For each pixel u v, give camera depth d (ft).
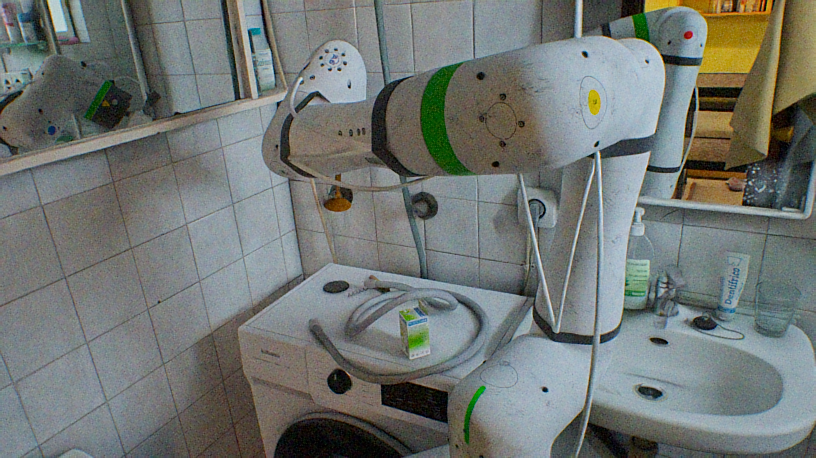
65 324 3.657
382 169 4.809
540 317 2.642
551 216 4.161
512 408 2.225
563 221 2.446
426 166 2.046
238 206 4.869
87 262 3.739
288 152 2.586
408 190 4.635
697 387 3.548
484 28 3.944
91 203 3.710
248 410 5.313
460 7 3.972
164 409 4.450
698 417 2.867
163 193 4.191
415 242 4.774
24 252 3.376
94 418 3.923
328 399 4.041
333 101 2.778
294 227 5.556
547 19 3.715
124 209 3.928
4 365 3.352
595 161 2.076
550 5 3.674
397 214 4.905
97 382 3.912
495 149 1.768
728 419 2.837
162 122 3.516
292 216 5.508
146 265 4.143
